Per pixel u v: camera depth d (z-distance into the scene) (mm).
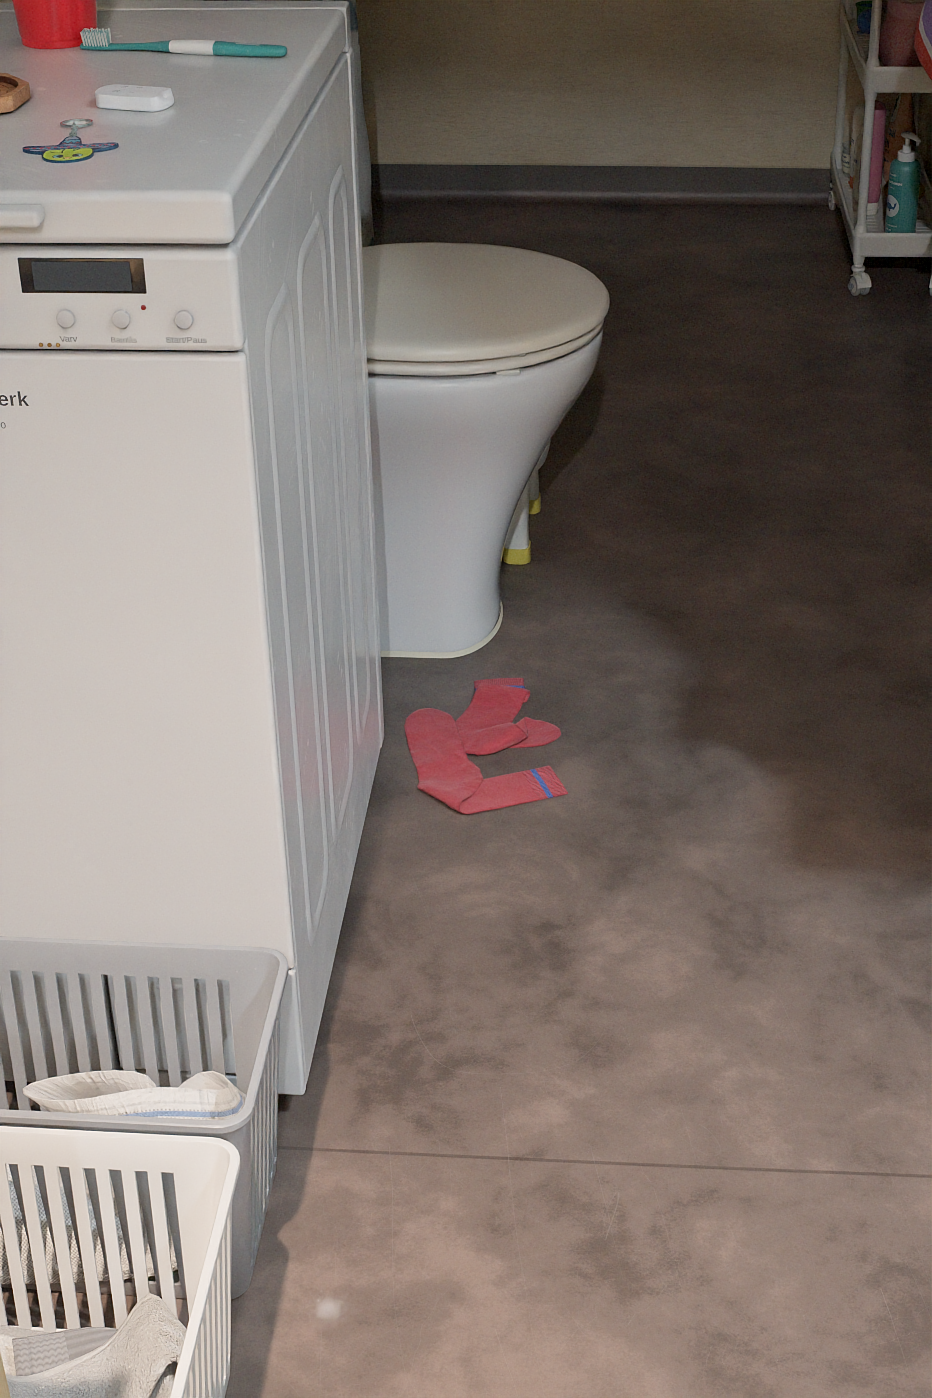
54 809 1615
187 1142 1448
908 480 2902
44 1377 1462
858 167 3733
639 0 3872
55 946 1652
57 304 1377
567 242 3872
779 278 3665
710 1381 1521
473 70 3971
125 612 1510
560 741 2310
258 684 1535
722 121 3984
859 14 3693
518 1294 1600
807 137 3987
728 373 3274
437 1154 1738
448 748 2295
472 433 2269
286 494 1578
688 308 3541
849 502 2841
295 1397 1515
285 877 1634
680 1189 1697
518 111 4008
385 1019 1894
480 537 2409
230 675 1532
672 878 2079
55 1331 1548
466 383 2214
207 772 1582
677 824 2163
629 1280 1610
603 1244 1644
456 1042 1864
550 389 2262
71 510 1467
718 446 3017
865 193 3485
